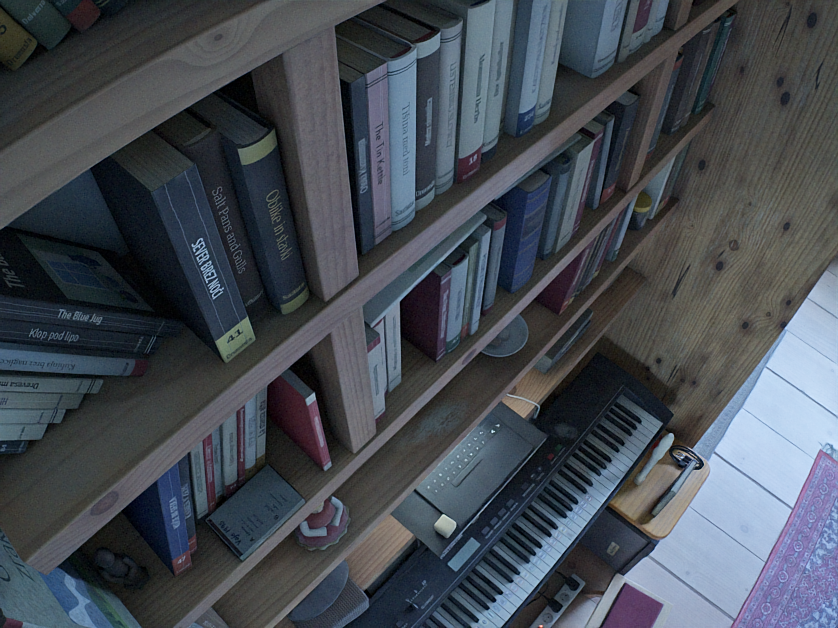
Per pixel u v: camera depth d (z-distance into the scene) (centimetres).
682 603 225.5
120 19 33.7
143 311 52.2
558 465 178.4
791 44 109.1
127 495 50.2
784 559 232.2
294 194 48.9
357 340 66.9
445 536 134.8
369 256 61.5
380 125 52.2
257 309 56.6
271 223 48.8
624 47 79.8
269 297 57.2
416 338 92.3
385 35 51.1
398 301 74.5
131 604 72.3
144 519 71.2
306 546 103.6
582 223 108.8
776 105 119.4
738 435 266.0
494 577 164.1
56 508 46.8
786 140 122.5
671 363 190.8
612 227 126.2
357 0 39.3
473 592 161.6
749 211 139.8
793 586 225.6
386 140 54.0
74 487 47.9
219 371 54.2
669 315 179.3
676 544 239.2
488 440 148.0
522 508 171.3
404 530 136.8
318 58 40.4
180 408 52.1
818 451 260.3
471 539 166.1
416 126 56.7
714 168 139.8
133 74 30.6
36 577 55.2
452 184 67.5
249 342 55.5
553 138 74.6
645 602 200.2
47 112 28.8
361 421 79.8
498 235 84.0
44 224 52.8
